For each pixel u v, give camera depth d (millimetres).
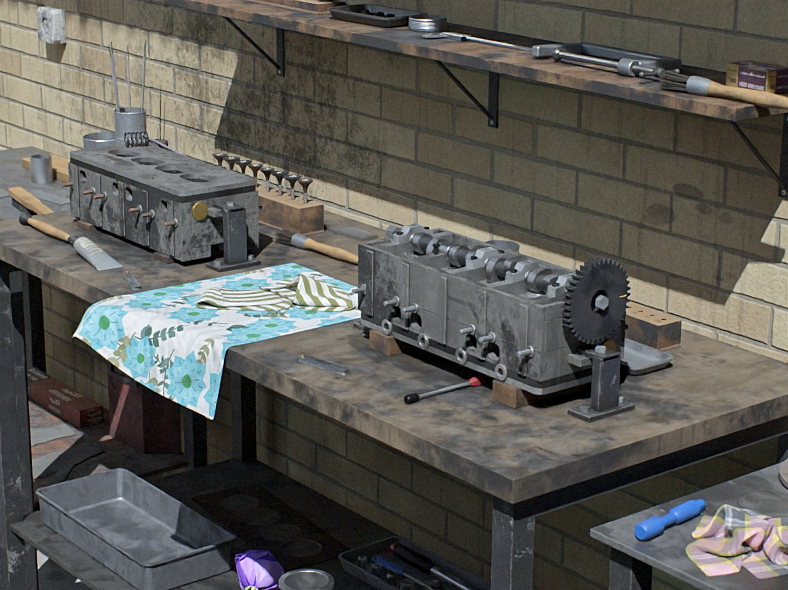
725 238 2791
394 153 3428
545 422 2447
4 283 3468
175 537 3544
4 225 3460
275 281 3096
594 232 3024
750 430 2565
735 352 2746
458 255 2664
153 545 3507
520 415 2472
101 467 4026
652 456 2410
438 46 2951
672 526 2310
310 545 3520
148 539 3534
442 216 3345
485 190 3232
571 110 3017
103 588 3329
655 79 2657
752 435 2570
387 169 3455
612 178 2967
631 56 2787
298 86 3645
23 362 3713
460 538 3475
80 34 4344
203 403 2794
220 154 3622
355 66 3479
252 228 3252
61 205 3953
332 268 3184
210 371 2776
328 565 3433
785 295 2714
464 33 3096
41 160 4135
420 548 3444
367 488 3700
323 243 3350
